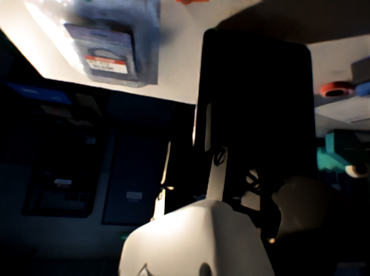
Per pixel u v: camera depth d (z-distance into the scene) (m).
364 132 0.729
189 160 0.160
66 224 3.685
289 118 0.289
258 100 0.289
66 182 3.363
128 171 4.127
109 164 4.073
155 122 4.149
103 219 3.840
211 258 0.057
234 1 0.260
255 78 0.296
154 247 0.086
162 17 0.296
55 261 3.452
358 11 0.258
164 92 0.552
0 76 2.653
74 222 3.723
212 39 0.300
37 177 3.719
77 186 3.852
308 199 0.061
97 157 3.580
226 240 0.057
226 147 0.096
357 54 0.335
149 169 4.239
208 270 0.057
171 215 0.085
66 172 3.734
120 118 4.098
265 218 0.092
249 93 0.289
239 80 0.292
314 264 0.054
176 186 0.143
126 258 0.111
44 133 3.454
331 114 0.592
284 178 0.071
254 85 0.293
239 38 0.307
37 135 3.855
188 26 0.309
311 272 0.054
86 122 2.385
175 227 0.078
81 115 2.325
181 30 0.318
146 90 0.550
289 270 0.057
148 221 4.032
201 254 0.060
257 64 0.301
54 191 3.343
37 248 3.509
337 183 1.113
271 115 0.287
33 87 1.462
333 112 0.576
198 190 0.149
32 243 3.505
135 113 3.680
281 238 0.063
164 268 0.073
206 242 0.061
